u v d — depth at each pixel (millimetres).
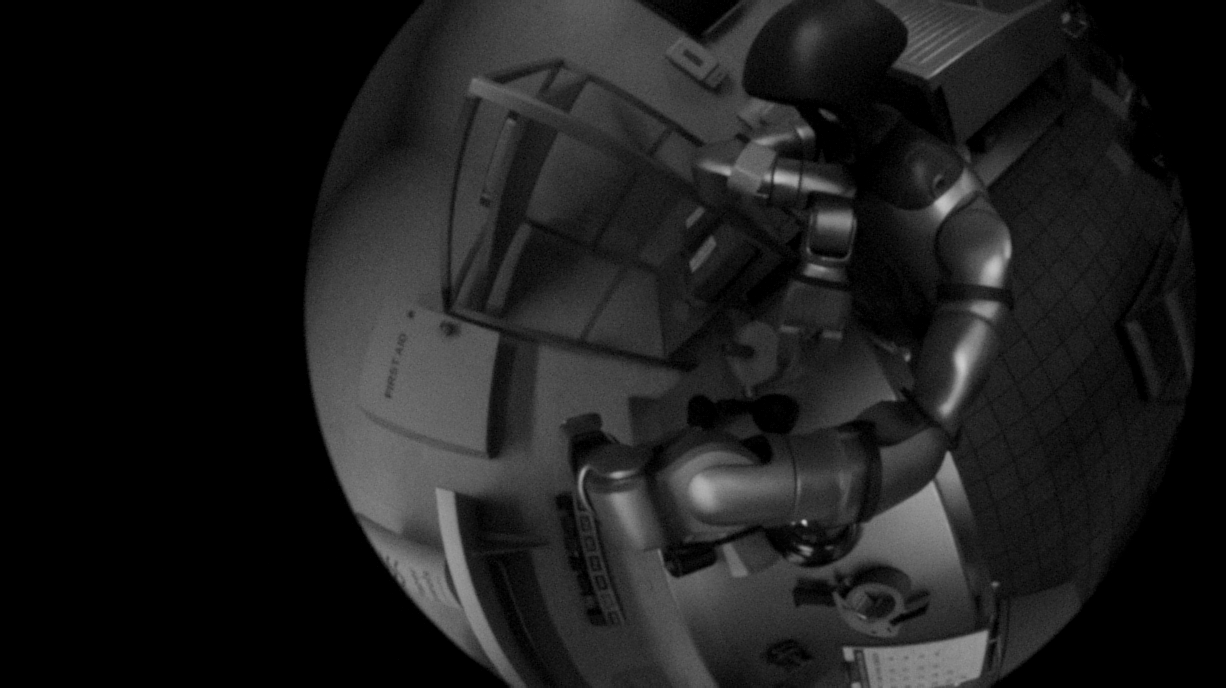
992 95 478
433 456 248
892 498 132
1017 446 667
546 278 807
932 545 252
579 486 123
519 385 553
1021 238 844
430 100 303
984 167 862
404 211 349
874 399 411
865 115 152
